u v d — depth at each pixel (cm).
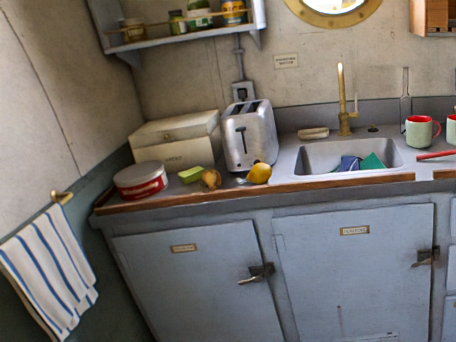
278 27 132.6
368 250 126.3
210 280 124.0
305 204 115.8
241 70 137.5
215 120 132.7
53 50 88.5
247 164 119.6
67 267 83.8
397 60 146.5
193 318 132.1
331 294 134.4
